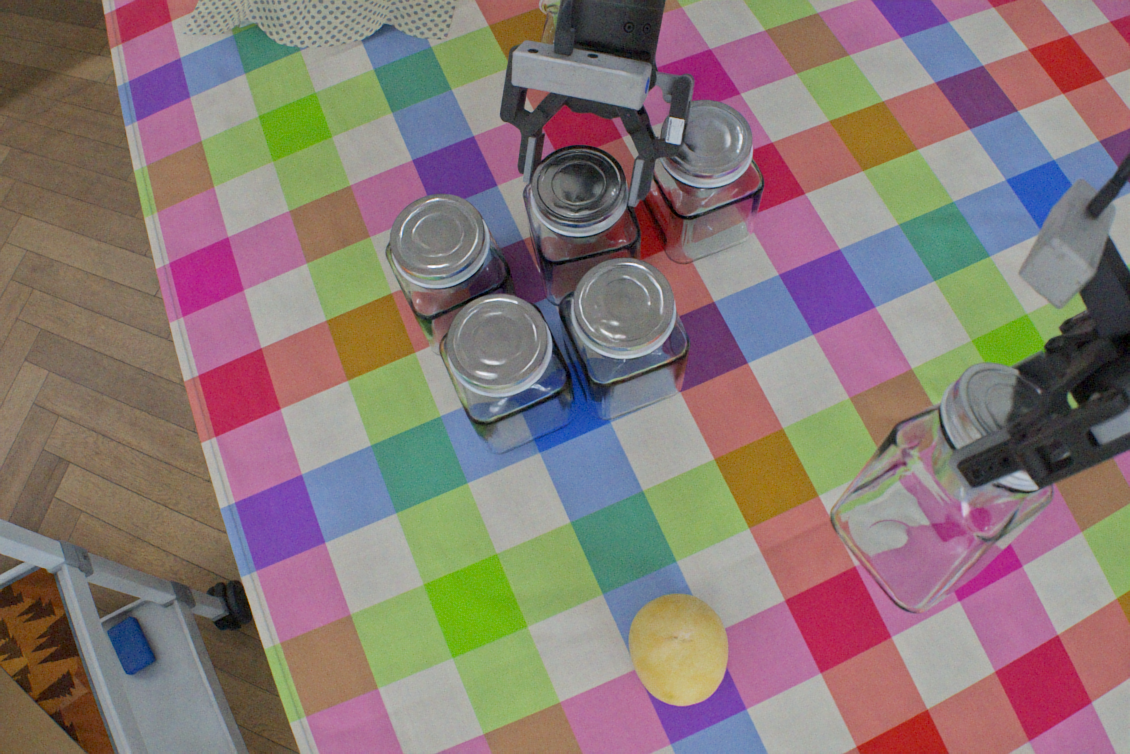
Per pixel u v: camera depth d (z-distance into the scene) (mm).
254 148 891
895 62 891
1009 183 833
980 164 842
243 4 955
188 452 1550
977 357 771
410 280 691
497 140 877
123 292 1675
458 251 681
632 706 684
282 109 907
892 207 829
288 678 703
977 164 842
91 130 1828
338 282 830
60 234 1735
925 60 891
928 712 668
